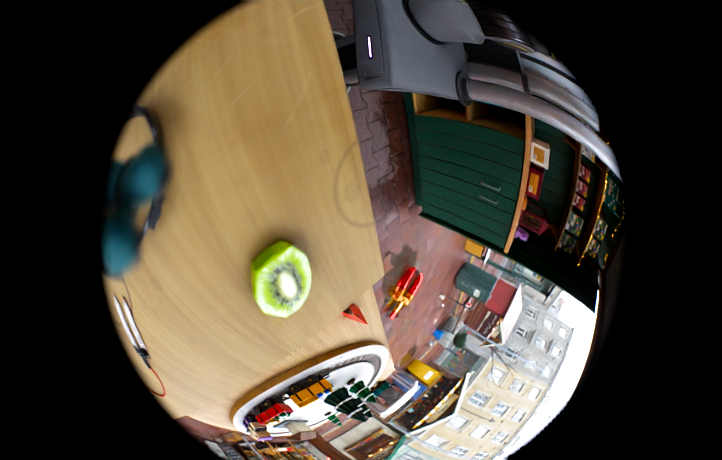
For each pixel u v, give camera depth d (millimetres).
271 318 143
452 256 3242
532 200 1338
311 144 115
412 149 1525
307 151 115
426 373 4659
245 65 63
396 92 1199
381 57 210
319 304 175
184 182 71
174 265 78
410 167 1617
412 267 2331
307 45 77
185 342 90
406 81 234
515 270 3059
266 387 301
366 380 638
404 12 154
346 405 389
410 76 233
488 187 1158
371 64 228
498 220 1224
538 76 181
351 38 482
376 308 468
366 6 147
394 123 1313
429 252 2494
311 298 165
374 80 244
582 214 827
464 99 339
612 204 397
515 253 1306
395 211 1703
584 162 658
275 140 99
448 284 3798
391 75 222
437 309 4055
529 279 2849
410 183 1697
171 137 54
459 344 5099
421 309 3248
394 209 1684
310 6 54
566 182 940
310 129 110
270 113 89
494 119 1077
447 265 3239
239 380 138
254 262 115
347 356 442
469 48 275
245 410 271
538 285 2702
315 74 93
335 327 389
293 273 130
